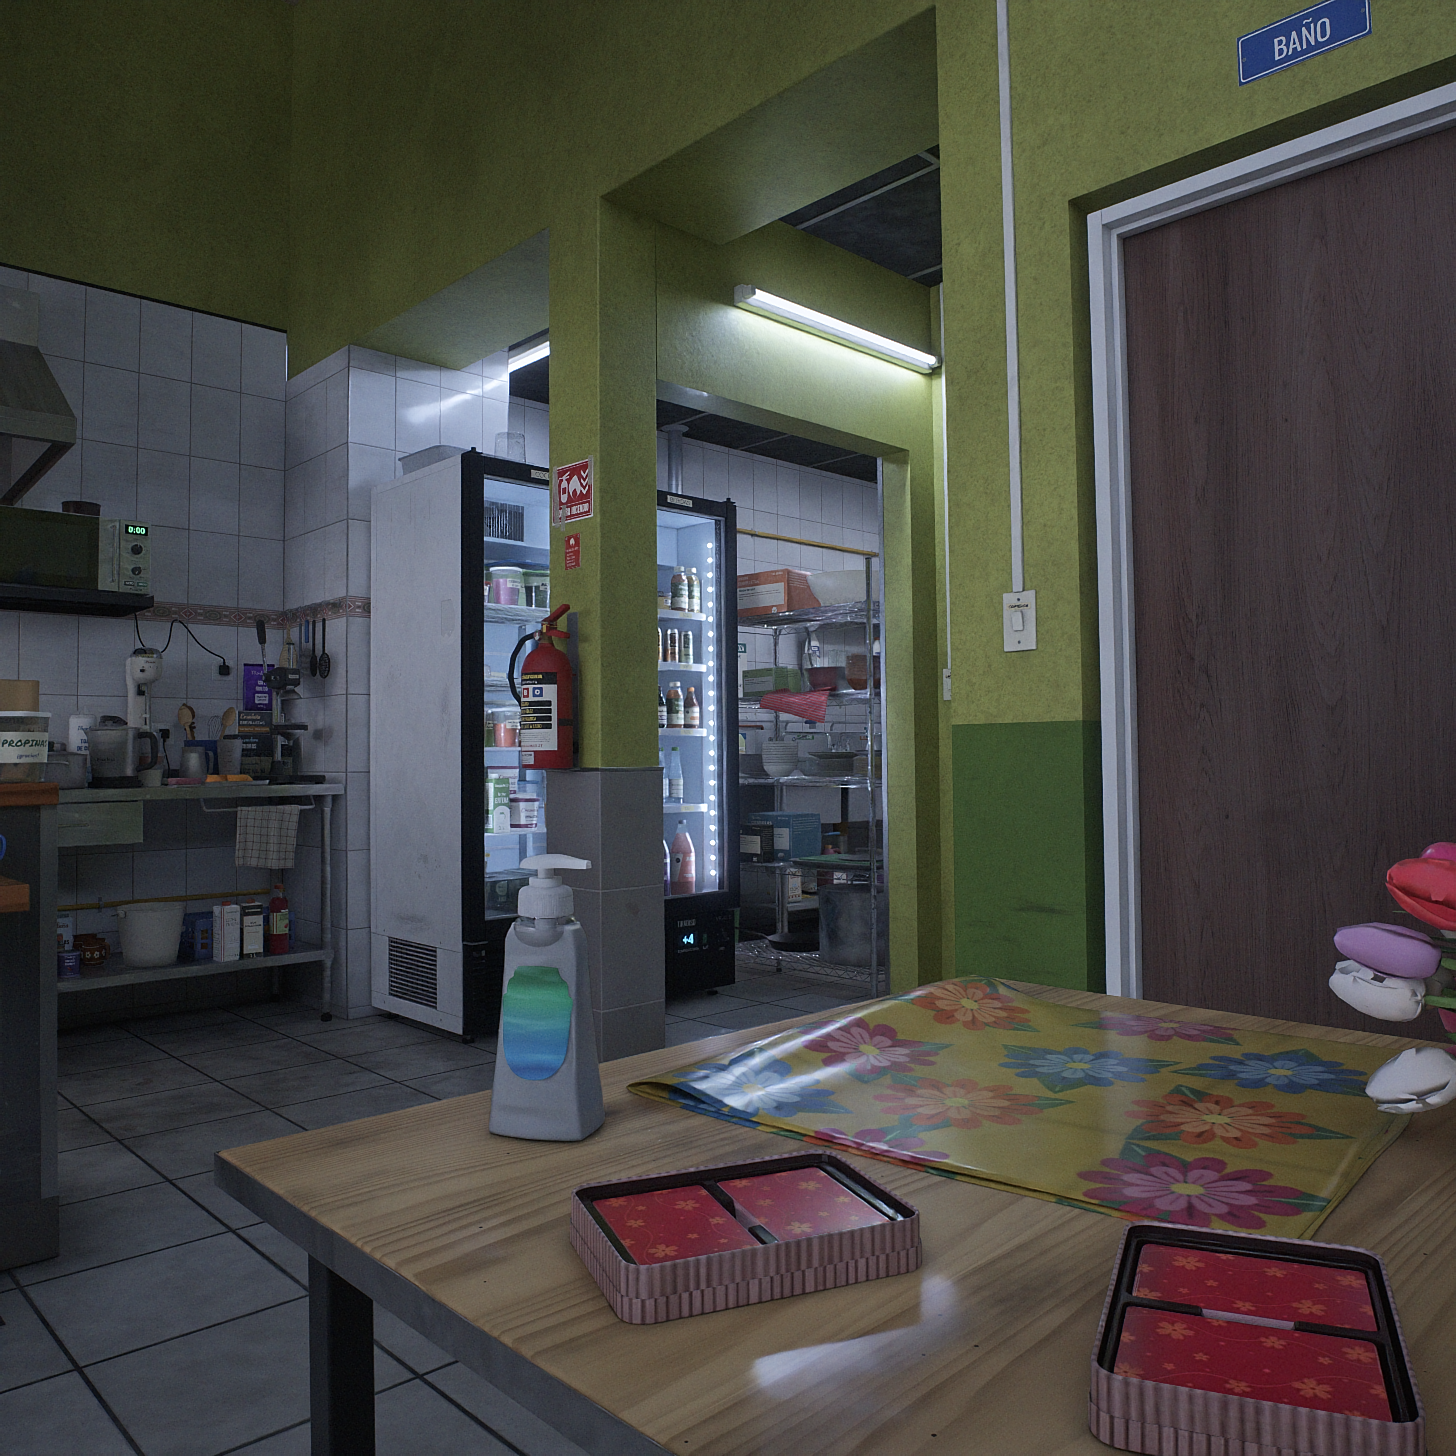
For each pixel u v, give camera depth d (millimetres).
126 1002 4399
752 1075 826
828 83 2773
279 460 4890
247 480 4793
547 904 730
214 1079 3570
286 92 4961
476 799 3962
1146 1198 604
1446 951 660
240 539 4766
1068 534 2220
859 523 7525
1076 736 2199
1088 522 2235
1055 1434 398
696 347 3582
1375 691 1896
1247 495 2055
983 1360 450
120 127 4485
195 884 4594
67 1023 4253
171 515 4578
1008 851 2303
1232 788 2066
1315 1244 493
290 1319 2020
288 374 4913
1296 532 1993
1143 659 2194
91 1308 2052
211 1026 4290
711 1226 541
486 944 4010
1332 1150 670
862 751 4614
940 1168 662
